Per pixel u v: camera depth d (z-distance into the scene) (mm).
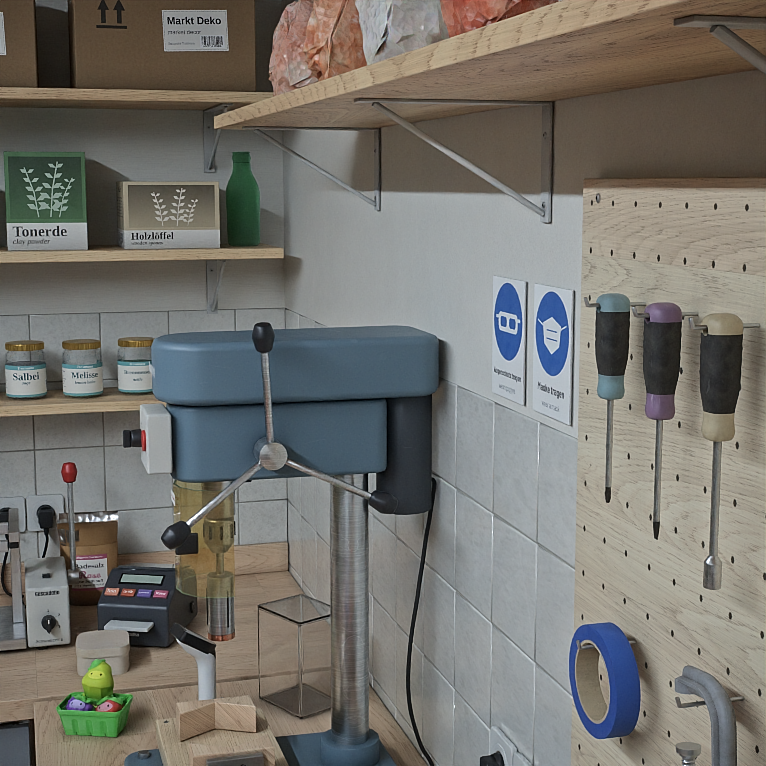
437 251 1920
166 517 3019
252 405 1817
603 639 1265
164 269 2936
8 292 2849
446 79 1177
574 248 1451
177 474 1819
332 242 2548
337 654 1948
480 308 1752
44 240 2665
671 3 689
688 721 1202
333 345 1813
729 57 973
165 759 1929
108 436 2955
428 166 1944
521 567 1647
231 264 2976
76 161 2657
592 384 1373
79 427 2934
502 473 1698
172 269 2941
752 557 1084
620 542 1324
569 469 1489
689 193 1160
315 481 2789
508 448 1673
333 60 1784
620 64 1030
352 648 1941
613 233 1310
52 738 2165
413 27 1485
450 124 1839
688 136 1197
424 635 2063
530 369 1590
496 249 1685
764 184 1044
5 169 2628
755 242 1060
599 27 787
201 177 2929
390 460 1914
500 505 1710
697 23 735
